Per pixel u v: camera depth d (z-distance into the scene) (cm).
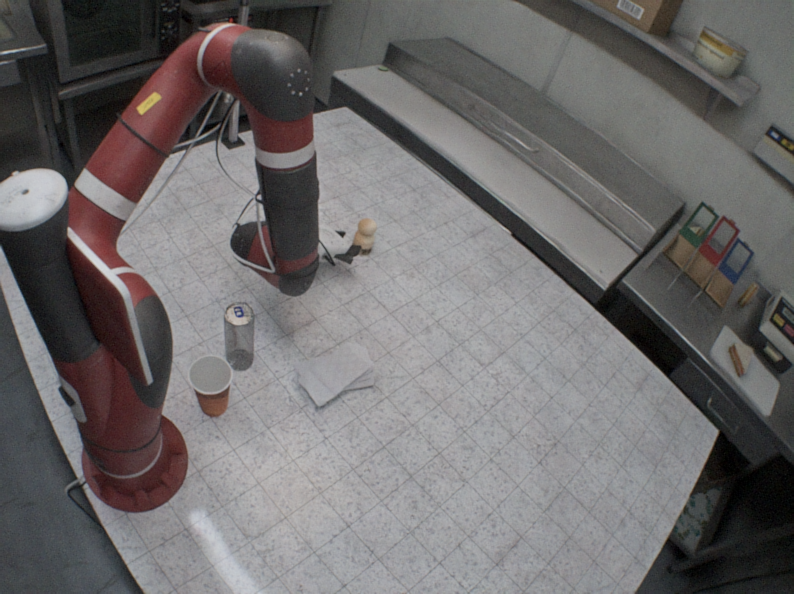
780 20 122.5
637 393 119.3
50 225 36.8
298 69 59.0
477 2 206.6
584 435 107.3
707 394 132.4
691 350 132.0
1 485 136.5
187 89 66.5
